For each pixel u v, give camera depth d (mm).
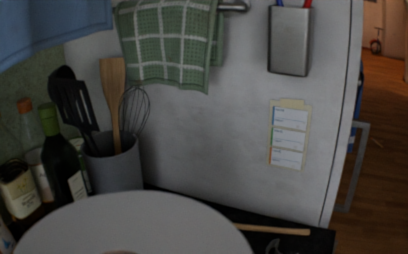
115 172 562
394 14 5442
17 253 200
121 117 676
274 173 564
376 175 2175
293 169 542
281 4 421
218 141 589
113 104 621
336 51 428
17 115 581
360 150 515
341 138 481
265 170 570
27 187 522
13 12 230
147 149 681
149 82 534
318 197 543
